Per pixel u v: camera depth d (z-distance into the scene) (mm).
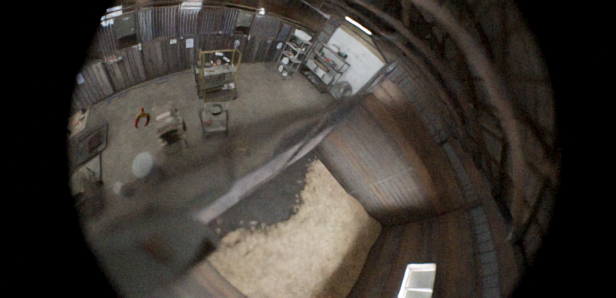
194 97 2466
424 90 3812
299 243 2282
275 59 5288
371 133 2537
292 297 1503
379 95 2118
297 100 4740
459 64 1006
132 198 150
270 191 2590
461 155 2651
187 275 225
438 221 1953
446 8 878
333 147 3298
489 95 1018
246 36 3288
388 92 1993
